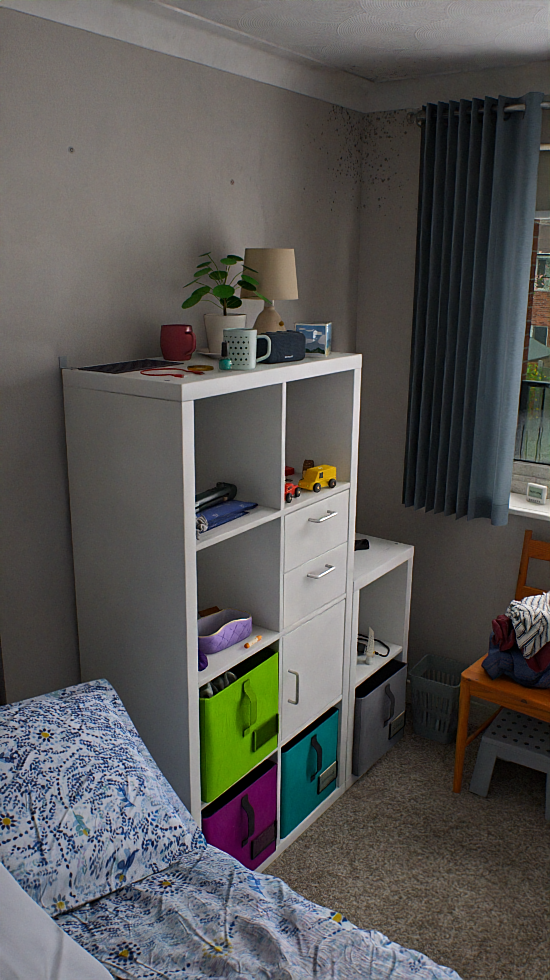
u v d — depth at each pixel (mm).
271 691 2203
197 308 2322
